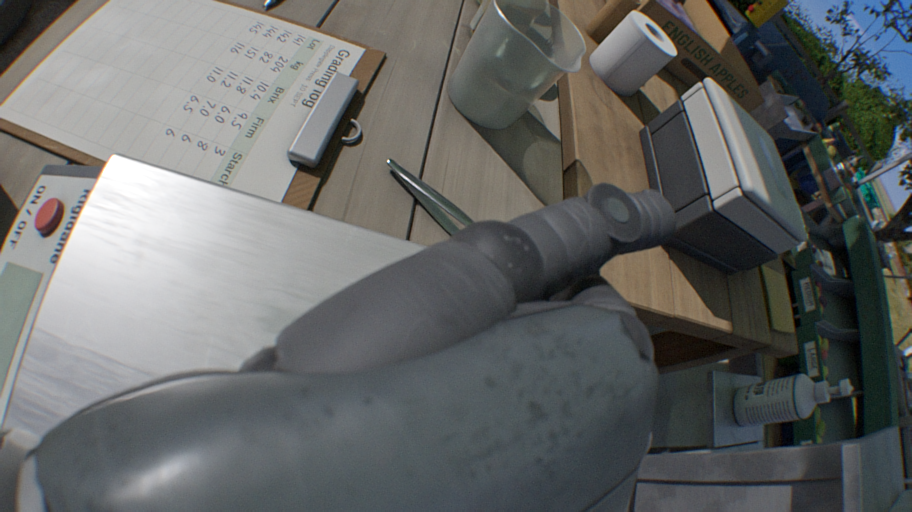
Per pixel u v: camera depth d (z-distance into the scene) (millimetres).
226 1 300
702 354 662
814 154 1511
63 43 206
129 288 122
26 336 110
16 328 111
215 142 252
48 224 132
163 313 127
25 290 119
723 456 296
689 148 410
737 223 373
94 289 114
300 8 341
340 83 306
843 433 1249
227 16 294
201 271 140
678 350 723
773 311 522
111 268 121
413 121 344
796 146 2219
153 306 125
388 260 180
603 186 92
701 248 433
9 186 163
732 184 341
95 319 111
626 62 484
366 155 310
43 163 182
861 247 1338
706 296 446
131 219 131
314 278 162
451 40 414
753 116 1688
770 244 399
